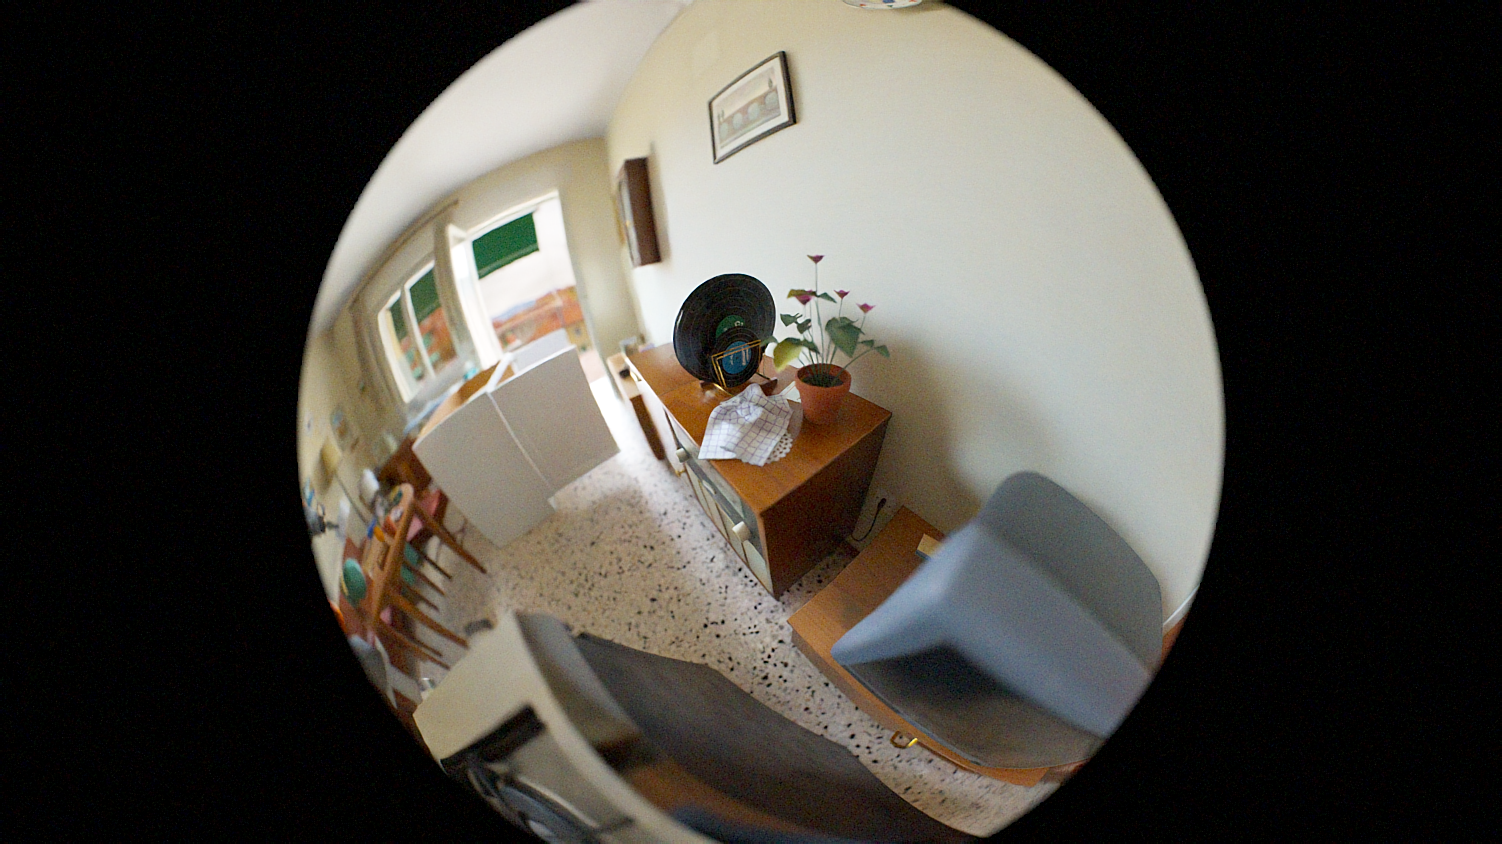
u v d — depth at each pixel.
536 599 0.843
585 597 0.902
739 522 0.610
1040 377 0.272
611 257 2.044
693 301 0.514
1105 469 0.179
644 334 2.473
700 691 0.361
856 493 0.695
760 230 0.640
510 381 0.890
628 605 0.897
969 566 0.116
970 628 0.092
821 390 0.484
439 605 0.540
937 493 0.563
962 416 0.440
